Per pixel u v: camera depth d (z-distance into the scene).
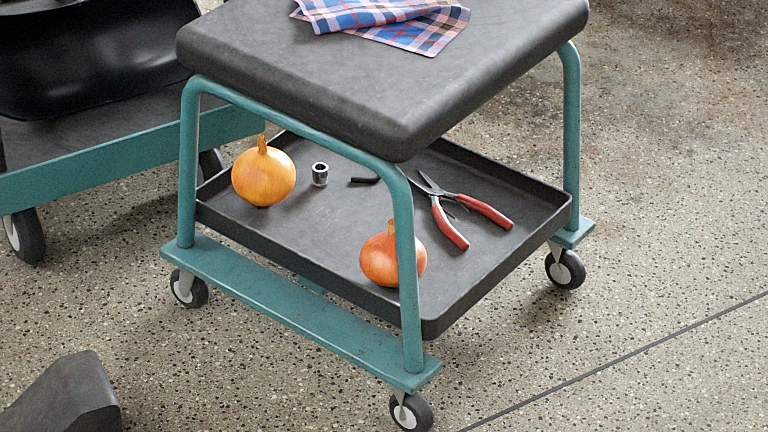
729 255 2.060
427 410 1.741
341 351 1.741
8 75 2.016
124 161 1.933
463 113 1.602
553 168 2.212
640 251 2.062
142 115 2.045
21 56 2.041
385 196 1.922
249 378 1.845
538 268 2.027
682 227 2.107
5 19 1.977
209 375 1.847
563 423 1.797
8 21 1.988
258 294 1.814
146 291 1.970
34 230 1.947
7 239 2.049
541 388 1.844
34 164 1.949
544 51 1.701
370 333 1.764
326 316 1.786
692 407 1.824
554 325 1.936
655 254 2.057
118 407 1.672
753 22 2.566
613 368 1.875
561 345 1.906
